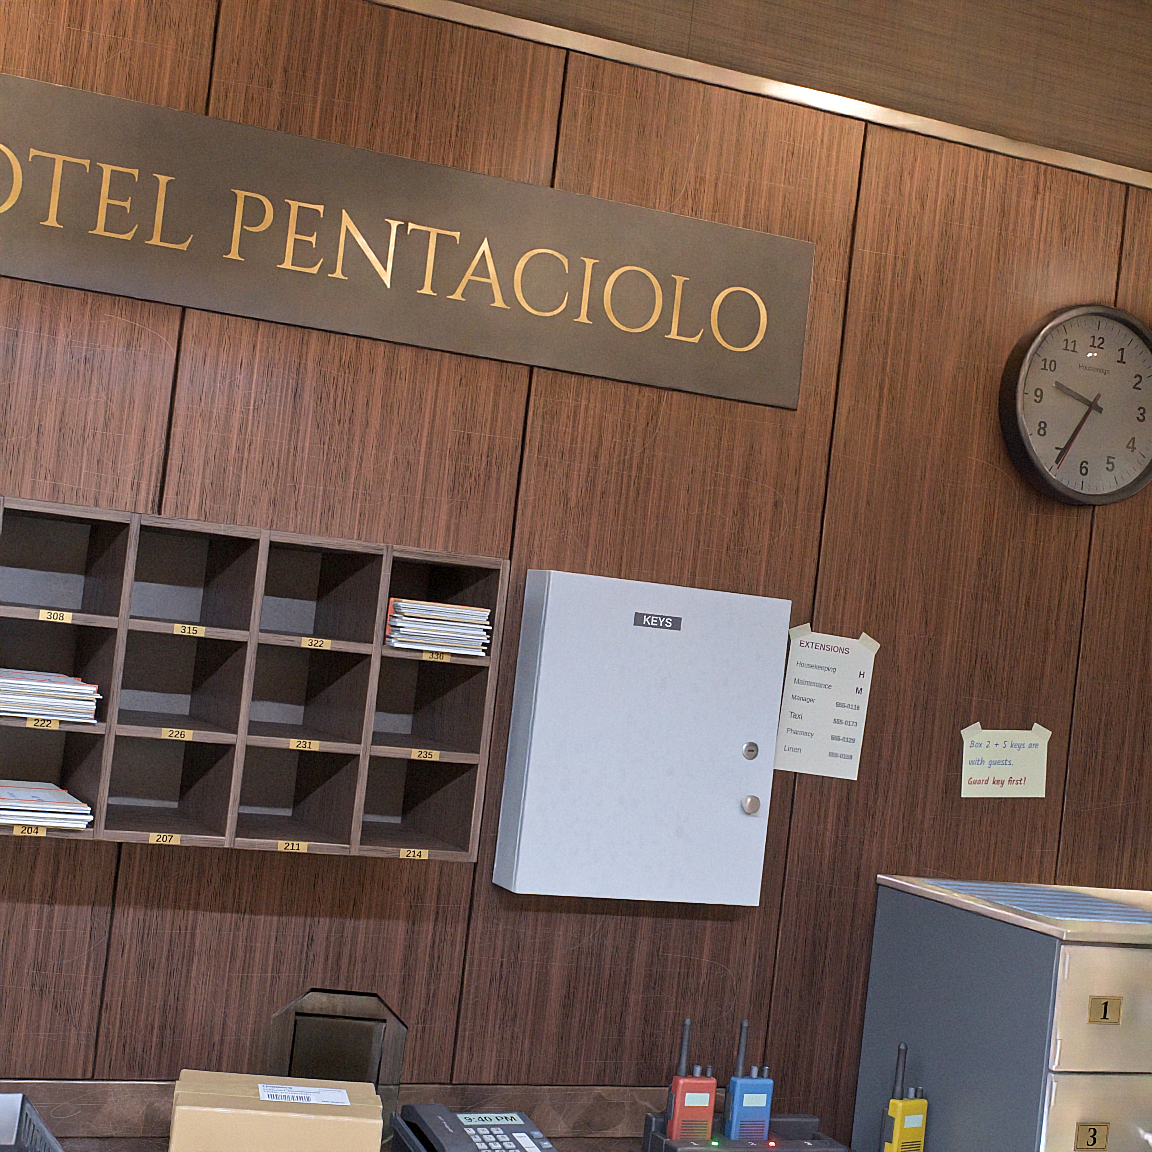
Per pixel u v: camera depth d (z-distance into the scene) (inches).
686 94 105.85
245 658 86.21
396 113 99.40
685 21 106.63
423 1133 94.51
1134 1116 97.62
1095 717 117.30
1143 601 118.57
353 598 92.00
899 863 112.02
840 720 110.28
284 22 97.04
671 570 105.97
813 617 109.59
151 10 94.45
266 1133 83.08
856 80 110.94
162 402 94.97
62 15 92.80
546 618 99.49
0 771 91.91
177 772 95.20
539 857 99.53
